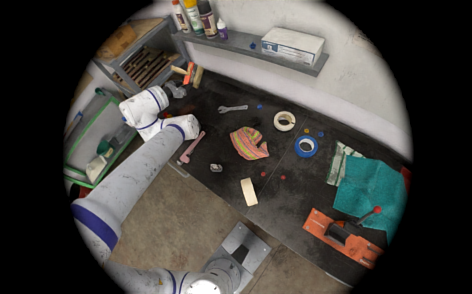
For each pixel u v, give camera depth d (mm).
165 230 1699
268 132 942
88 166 1734
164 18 850
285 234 717
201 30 742
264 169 857
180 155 985
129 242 1705
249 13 607
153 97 558
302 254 670
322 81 688
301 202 760
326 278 1268
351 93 640
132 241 1705
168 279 526
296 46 513
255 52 612
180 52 1097
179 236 1650
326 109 831
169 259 1568
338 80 631
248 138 877
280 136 918
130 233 1747
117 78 1214
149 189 1934
